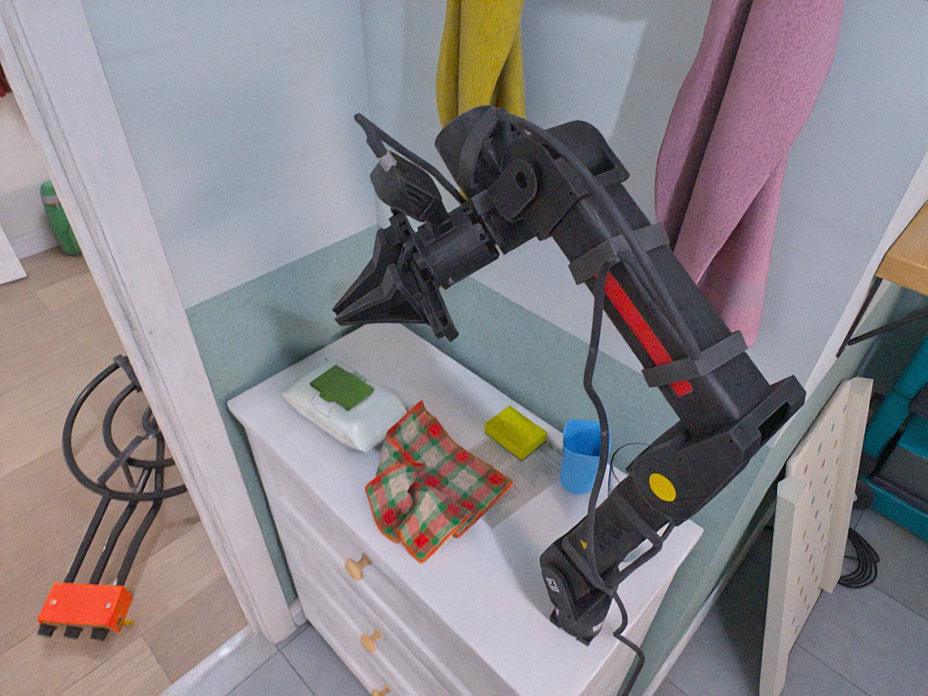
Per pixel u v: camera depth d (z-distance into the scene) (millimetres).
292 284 1016
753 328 628
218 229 868
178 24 705
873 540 1759
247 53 781
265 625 1425
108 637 1483
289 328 1056
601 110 674
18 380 2151
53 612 1451
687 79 538
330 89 896
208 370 970
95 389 2130
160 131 747
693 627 1458
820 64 452
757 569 1680
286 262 985
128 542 1682
